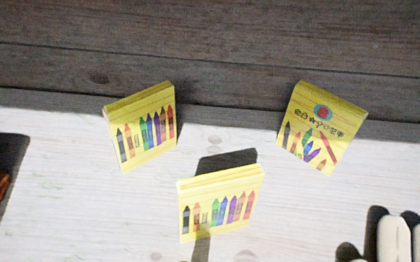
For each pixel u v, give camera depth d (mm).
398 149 412
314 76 439
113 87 483
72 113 427
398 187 378
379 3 359
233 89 467
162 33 407
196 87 470
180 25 397
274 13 376
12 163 377
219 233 333
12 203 347
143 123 336
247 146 405
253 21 386
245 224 334
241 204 297
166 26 400
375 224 348
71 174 371
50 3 390
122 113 309
